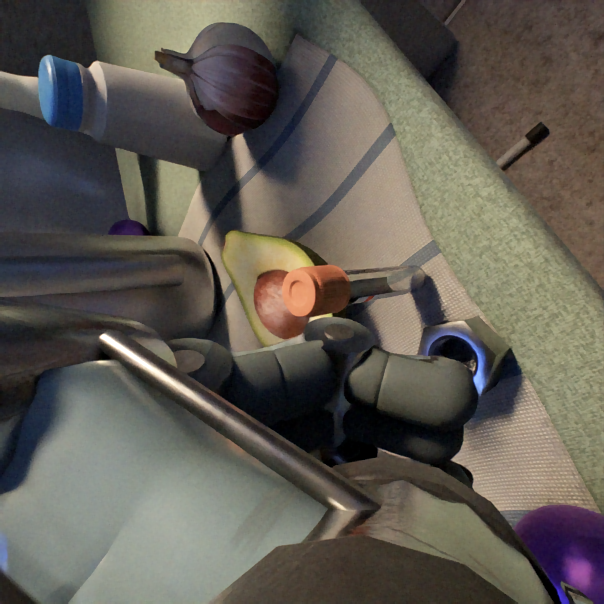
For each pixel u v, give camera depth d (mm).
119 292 245
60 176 583
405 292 154
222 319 305
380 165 177
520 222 140
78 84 208
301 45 205
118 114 221
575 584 104
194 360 62
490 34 895
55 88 201
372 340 77
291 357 69
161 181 359
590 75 770
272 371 66
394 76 169
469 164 150
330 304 116
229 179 272
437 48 932
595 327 126
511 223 141
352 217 194
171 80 244
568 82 797
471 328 140
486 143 931
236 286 226
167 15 311
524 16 840
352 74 183
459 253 156
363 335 78
